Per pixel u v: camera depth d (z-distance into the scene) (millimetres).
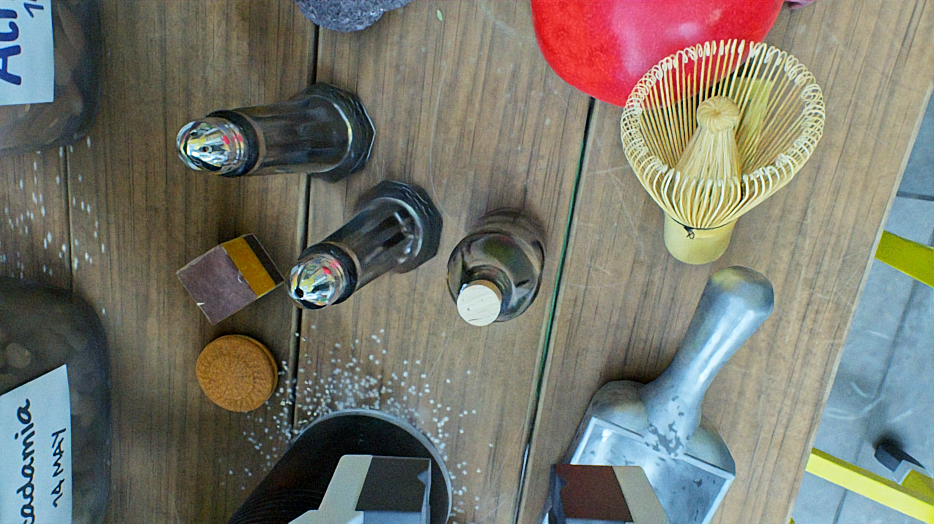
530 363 327
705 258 276
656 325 311
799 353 302
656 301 308
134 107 330
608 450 328
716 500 280
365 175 317
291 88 313
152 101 327
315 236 331
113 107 332
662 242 300
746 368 308
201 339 359
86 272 360
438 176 311
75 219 353
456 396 340
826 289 293
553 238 309
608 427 280
